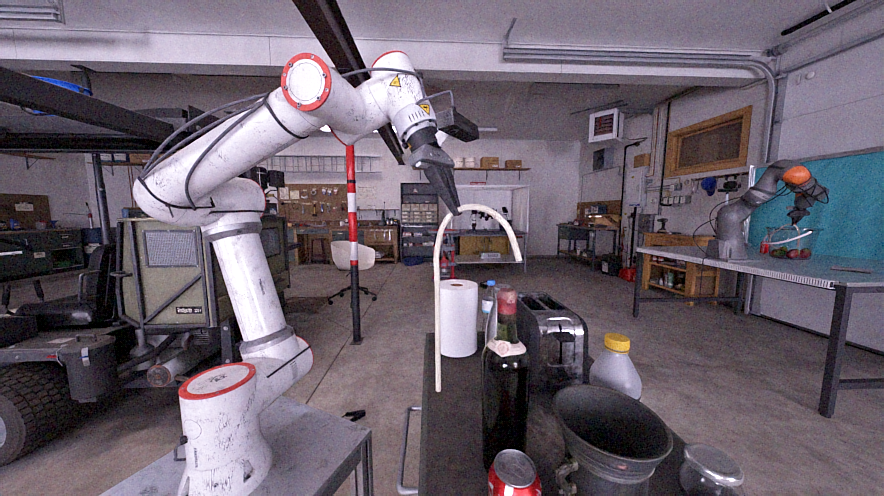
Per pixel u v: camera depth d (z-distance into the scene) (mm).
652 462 315
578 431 424
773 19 2650
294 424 702
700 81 3266
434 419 576
